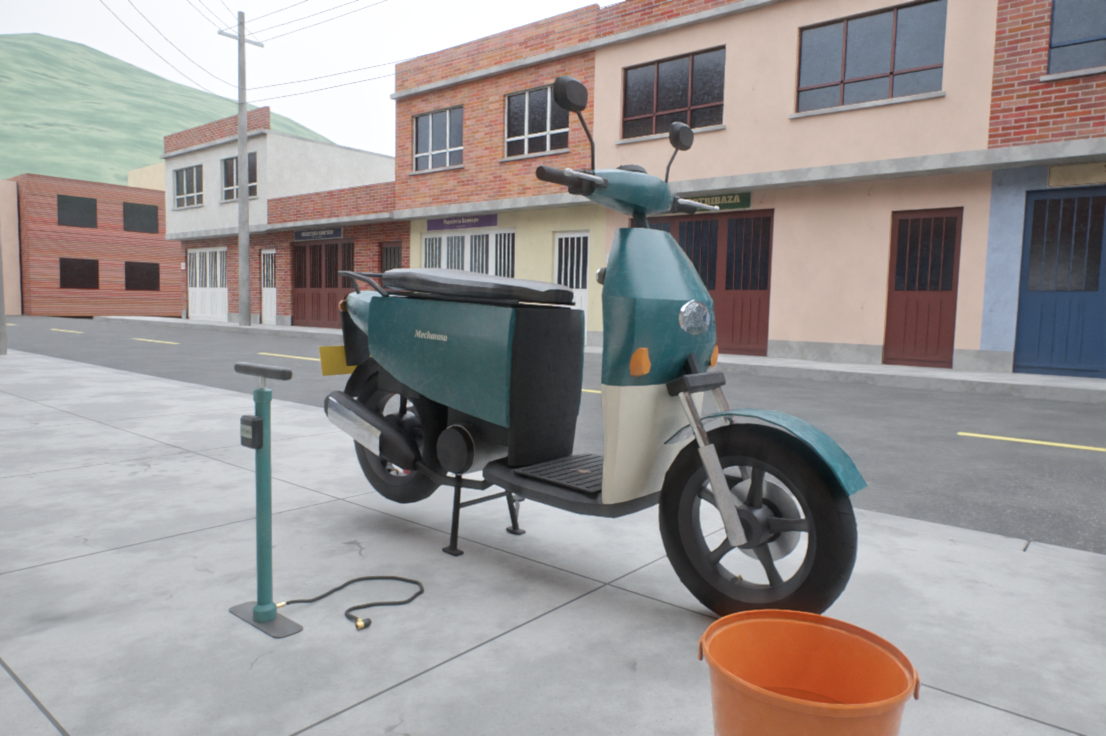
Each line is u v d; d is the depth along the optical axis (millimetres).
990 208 9327
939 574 2039
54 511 2439
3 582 1831
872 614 1758
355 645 1539
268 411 1607
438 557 2083
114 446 3512
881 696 1041
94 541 2151
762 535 1611
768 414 1602
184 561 2005
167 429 3995
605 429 1670
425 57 15296
